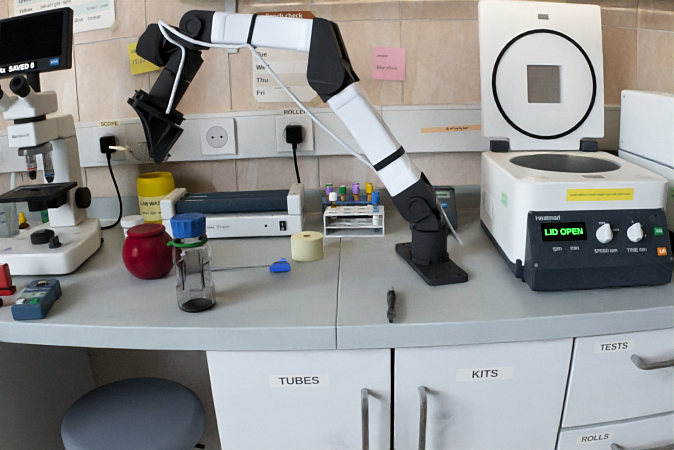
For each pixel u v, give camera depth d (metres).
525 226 0.868
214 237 1.171
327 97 0.915
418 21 1.238
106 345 0.790
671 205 0.960
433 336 0.776
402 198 0.938
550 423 0.840
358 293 0.883
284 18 0.905
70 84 1.284
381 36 1.249
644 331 0.795
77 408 1.127
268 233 1.167
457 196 1.339
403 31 1.245
